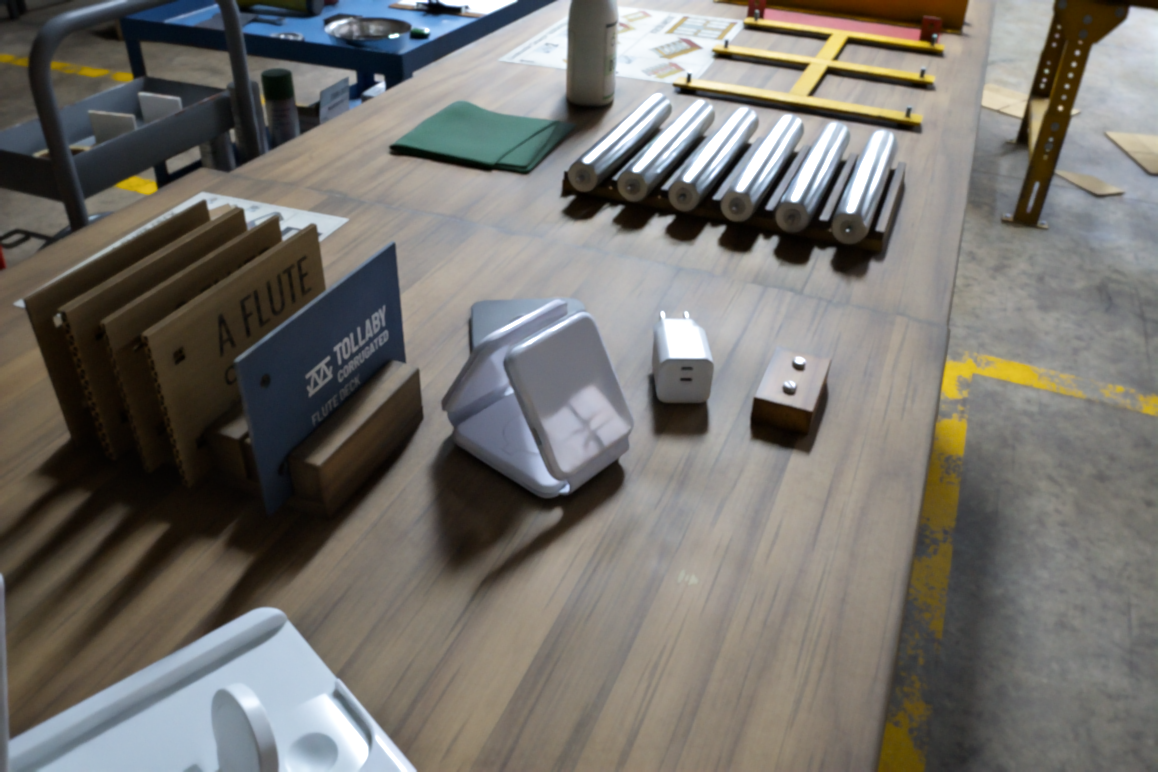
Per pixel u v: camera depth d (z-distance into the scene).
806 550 0.528
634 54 1.426
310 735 0.408
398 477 0.571
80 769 0.392
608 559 0.519
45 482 0.556
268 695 0.427
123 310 0.500
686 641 0.473
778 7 1.714
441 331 0.711
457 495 0.559
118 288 0.527
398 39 1.550
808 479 0.580
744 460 0.593
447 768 0.410
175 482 0.560
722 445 0.605
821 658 0.465
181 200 0.897
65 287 0.530
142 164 1.250
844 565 0.519
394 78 1.500
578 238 0.893
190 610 0.479
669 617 0.485
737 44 1.496
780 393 0.621
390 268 0.577
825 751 0.422
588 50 1.166
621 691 0.447
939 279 0.847
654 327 0.674
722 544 0.531
